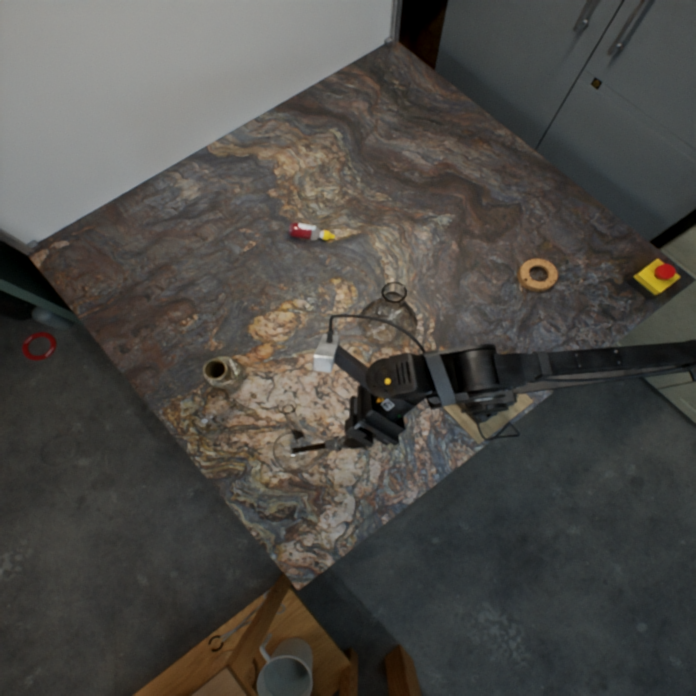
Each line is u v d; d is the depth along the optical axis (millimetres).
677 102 999
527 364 582
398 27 1276
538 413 1822
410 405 637
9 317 1899
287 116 1256
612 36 1006
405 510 1725
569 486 1743
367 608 1633
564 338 1071
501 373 571
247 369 1057
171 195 1189
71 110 929
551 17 1080
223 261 1134
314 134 1238
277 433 1016
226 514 1726
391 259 1131
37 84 852
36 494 1752
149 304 1104
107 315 1097
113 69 913
